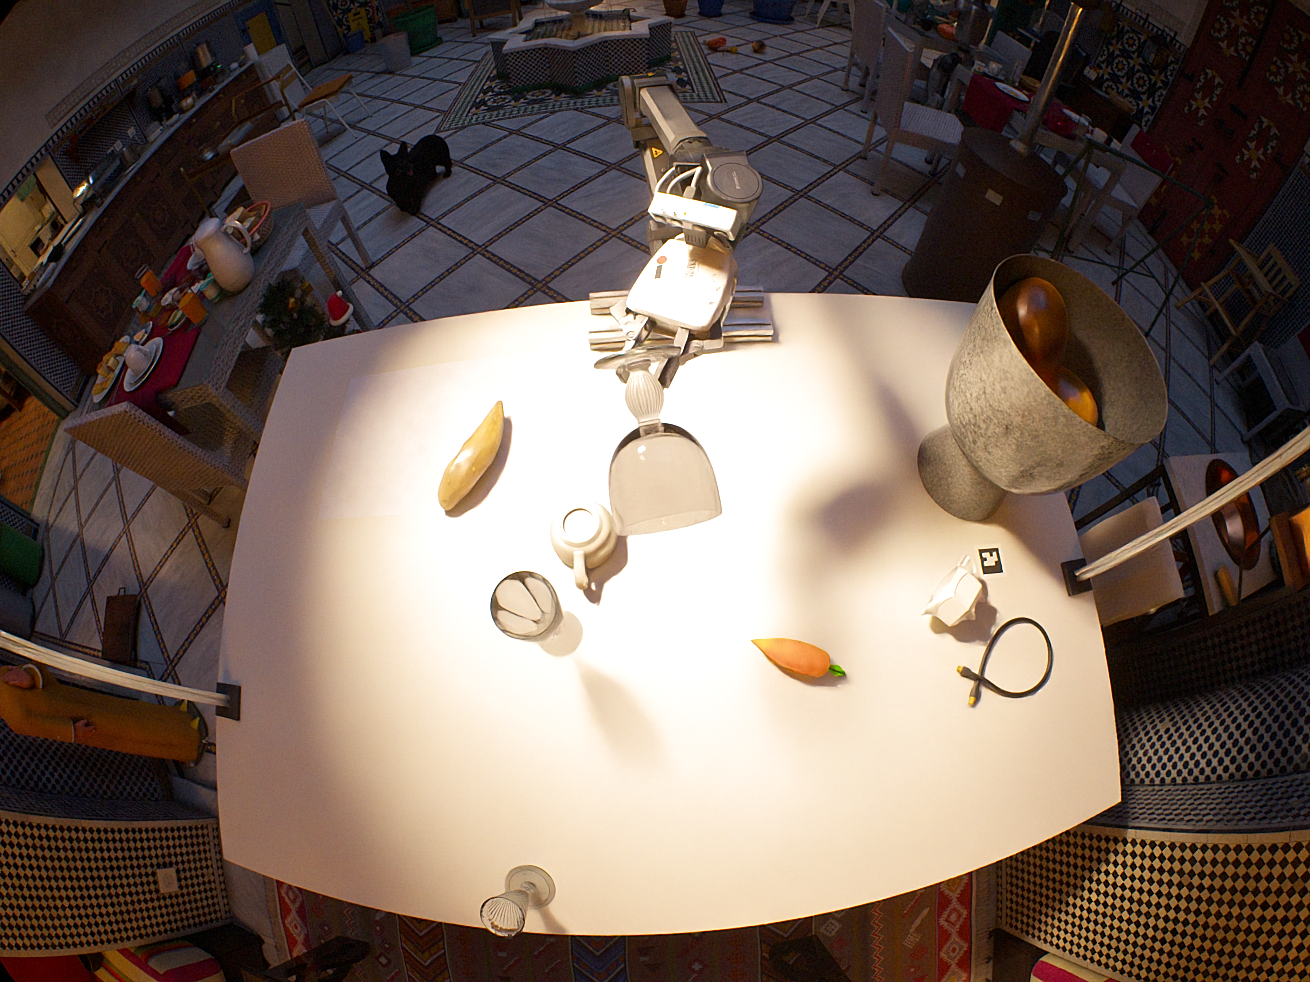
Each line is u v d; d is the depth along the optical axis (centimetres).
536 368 86.6
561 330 90.2
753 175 46.6
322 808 55.4
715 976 97.9
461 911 51.0
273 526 73.8
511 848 55.6
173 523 155.3
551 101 285.4
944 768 59.7
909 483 78.0
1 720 39.7
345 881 50.8
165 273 117.1
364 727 61.3
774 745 62.2
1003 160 129.1
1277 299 151.8
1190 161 190.0
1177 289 233.7
